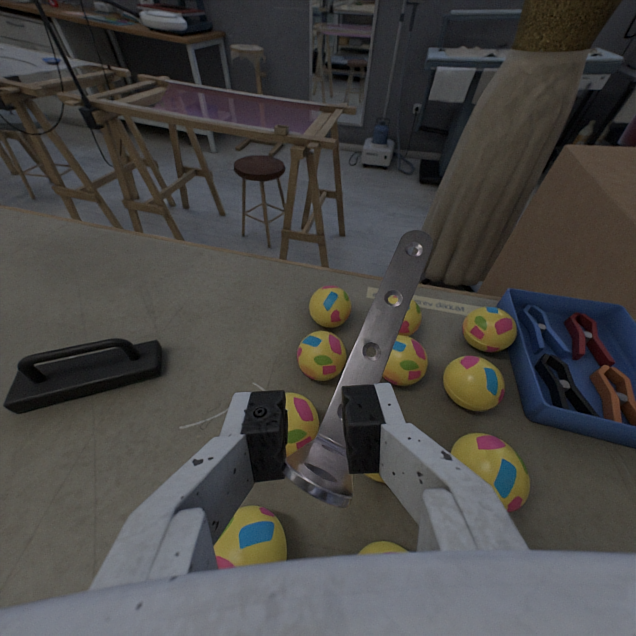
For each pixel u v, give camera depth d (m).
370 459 0.083
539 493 0.335
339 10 2.902
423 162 3.288
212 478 0.068
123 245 0.606
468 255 1.654
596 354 0.455
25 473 0.331
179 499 0.062
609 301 0.712
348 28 2.960
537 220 1.097
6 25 3.067
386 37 2.950
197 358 0.429
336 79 3.216
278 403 0.085
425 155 3.490
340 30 2.981
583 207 0.876
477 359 0.372
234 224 2.385
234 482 0.075
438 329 0.487
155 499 0.062
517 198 1.484
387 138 3.464
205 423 0.366
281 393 0.089
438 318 0.505
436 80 2.447
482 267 1.708
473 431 0.375
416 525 0.308
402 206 2.718
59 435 0.356
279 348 0.447
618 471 0.357
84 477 0.328
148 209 1.891
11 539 0.297
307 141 1.388
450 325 0.495
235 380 0.407
